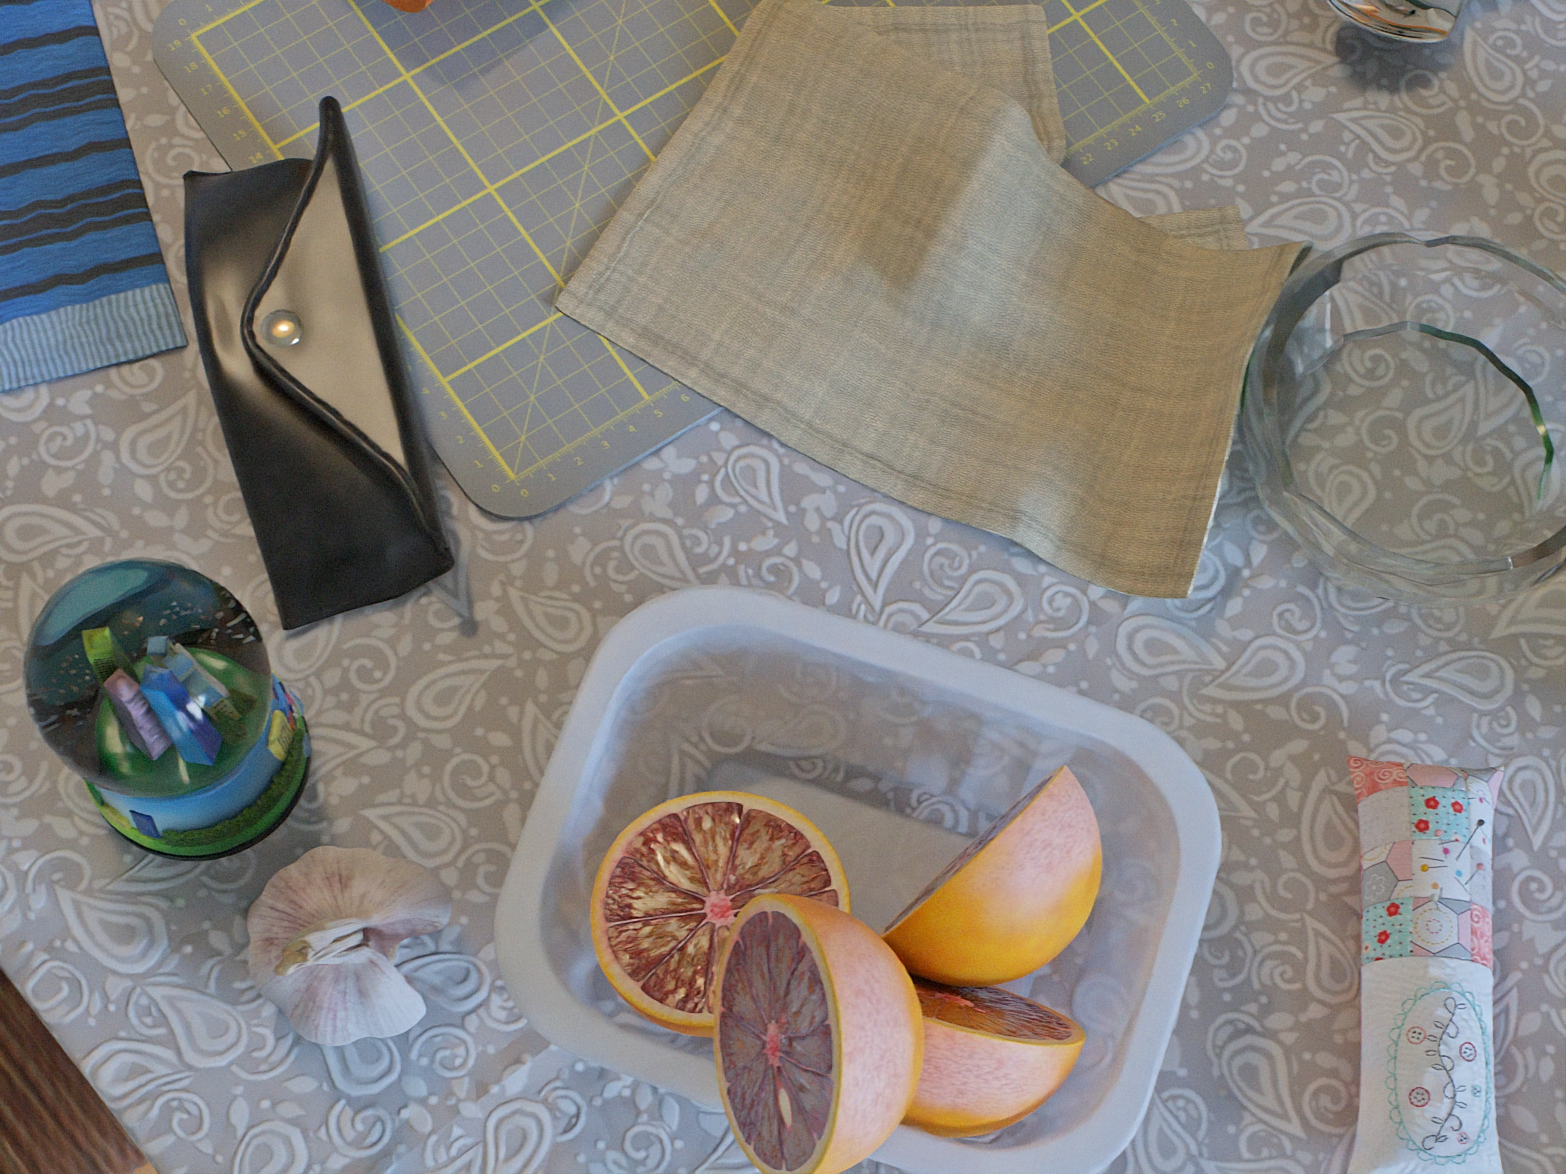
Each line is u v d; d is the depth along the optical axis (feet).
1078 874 1.823
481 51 2.215
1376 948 1.967
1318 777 2.078
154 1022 1.947
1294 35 2.288
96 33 2.199
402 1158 1.933
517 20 2.227
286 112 2.184
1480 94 2.283
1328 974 2.028
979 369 2.161
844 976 1.598
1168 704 2.088
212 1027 1.950
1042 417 2.143
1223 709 2.090
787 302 2.156
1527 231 2.244
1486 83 2.287
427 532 1.975
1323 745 2.086
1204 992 2.017
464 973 1.980
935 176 2.111
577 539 2.095
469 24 2.222
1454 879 1.959
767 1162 1.713
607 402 2.123
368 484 2.009
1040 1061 1.780
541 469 2.101
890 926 1.877
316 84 2.194
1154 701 2.088
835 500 2.122
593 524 2.100
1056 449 2.123
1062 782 1.830
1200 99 2.250
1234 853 2.053
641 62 2.223
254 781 1.922
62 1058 2.991
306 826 2.007
